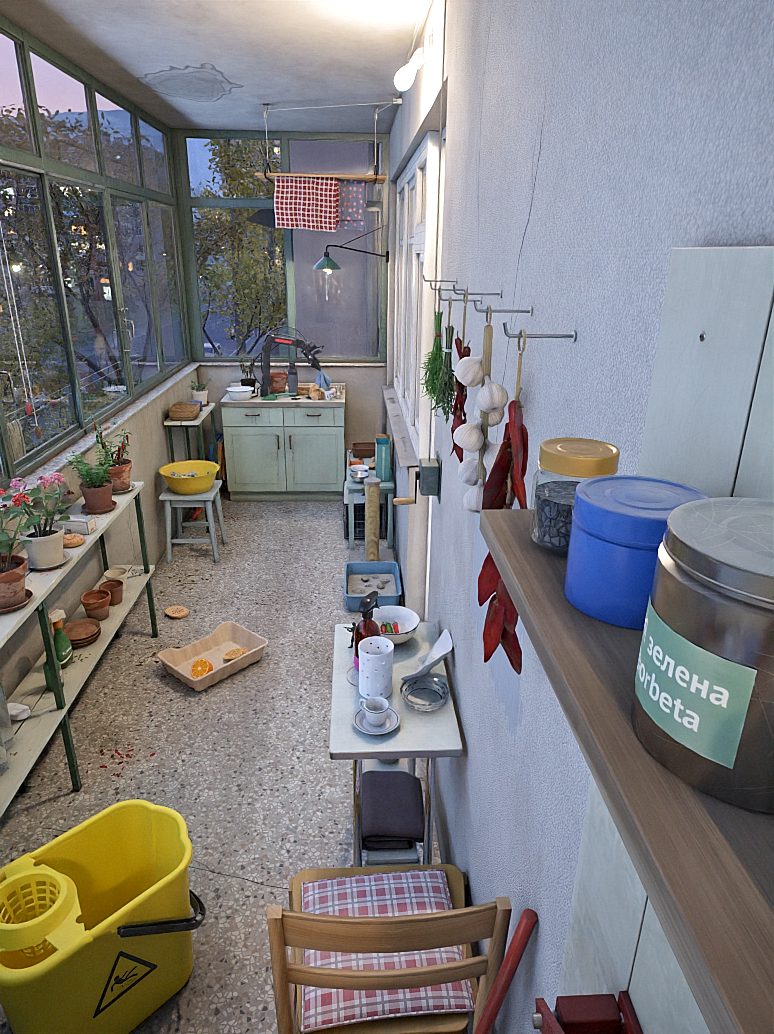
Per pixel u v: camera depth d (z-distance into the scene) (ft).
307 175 12.834
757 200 1.496
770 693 0.851
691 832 0.884
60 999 4.875
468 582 5.319
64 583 9.404
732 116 1.592
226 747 8.777
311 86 11.422
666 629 0.952
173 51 9.512
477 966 3.777
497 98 4.146
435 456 7.404
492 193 4.312
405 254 13.665
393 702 5.892
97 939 4.979
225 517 16.299
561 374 2.911
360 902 5.005
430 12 7.588
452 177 6.017
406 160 12.146
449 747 5.366
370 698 5.621
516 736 3.768
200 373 17.531
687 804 0.929
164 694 9.802
